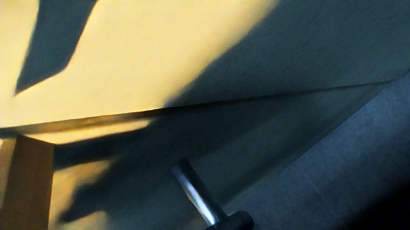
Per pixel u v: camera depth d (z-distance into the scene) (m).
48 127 0.151
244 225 0.278
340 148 0.792
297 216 0.825
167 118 0.205
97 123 0.169
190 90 0.195
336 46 0.281
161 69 0.162
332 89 0.401
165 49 0.152
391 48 0.399
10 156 0.100
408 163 0.755
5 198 0.089
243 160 0.405
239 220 0.277
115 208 0.276
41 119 0.140
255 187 0.629
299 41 0.230
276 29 0.197
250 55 0.204
